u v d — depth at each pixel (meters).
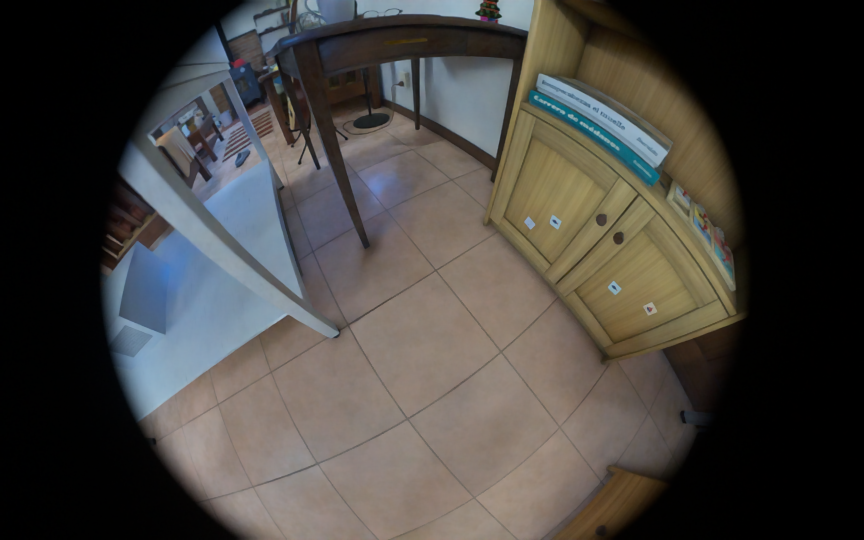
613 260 0.437
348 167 1.094
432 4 0.542
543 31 0.245
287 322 0.697
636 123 0.250
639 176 0.287
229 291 0.503
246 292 0.502
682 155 0.267
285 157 1.222
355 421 0.553
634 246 0.362
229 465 0.400
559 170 0.458
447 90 0.937
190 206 0.154
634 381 0.549
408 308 0.728
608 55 0.273
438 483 0.458
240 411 0.520
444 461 0.495
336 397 0.587
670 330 0.315
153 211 0.662
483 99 0.808
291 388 0.588
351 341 0.674
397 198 0.962
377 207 0.938
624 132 0.265
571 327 0.679
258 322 0.463
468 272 0.787
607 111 0.269
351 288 0.761
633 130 0.245
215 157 1.396
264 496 0.369
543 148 0.459
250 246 0.578
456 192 0.978
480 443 0.519
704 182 0.238
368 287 0.763
